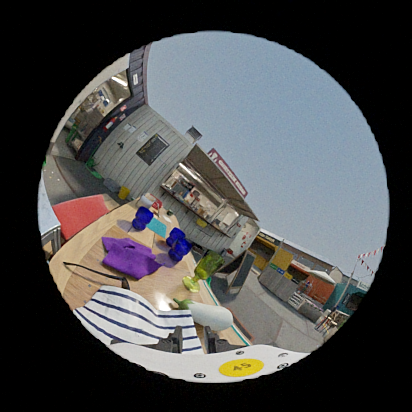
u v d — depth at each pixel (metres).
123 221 0.305
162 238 0.472
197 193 3.234
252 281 2.787
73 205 0.170
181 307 0.144
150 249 0.313
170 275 0.266
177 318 0.108
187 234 3.070
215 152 2.876
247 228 5.901
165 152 2.207
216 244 3.826
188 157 2.492
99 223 0.176
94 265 0.082
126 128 1.411
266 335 0.463
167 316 0.105
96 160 1.199
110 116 0.773
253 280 2.955
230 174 3.349
